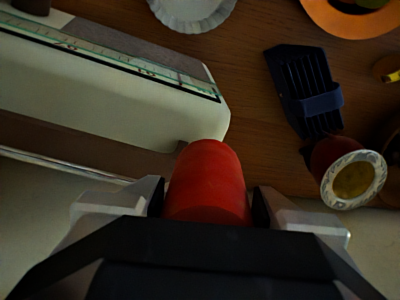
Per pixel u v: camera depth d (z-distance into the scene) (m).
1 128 0.219
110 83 0.257
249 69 0.439
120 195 0.101
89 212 0.092
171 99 0.271
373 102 0.490
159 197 0.127
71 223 0.094
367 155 0.407
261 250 0.052
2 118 0.216
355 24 0.410
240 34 0.416
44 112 0.258
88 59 0.257
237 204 0.116
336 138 0.446
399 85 0.483
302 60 0.384
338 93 0.375
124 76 0.261
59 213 0.387
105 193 0.101
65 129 0.230
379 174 0.425
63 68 0.246
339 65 0.454
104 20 0.385
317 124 0.422
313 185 0.547
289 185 0.540
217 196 0.115
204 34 0.409
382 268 0.456
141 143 0.283
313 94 0.405
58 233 0.361
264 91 0.457
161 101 0.270
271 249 0.053
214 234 0.056
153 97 0.267
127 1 0.379
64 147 0.232
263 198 0.129
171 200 0.121
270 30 0.419
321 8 0.395
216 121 0.285
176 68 0.325
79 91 0.254
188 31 0.388
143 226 0.056
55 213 0.385
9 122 0.218
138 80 0.265
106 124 0.270
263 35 0.420
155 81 0.273
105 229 0.057
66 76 0.248
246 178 0.521
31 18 0.291
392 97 0.491
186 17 0.395
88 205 0.093
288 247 0.054
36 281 0.053
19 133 0.222
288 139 0.499
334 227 0.094
